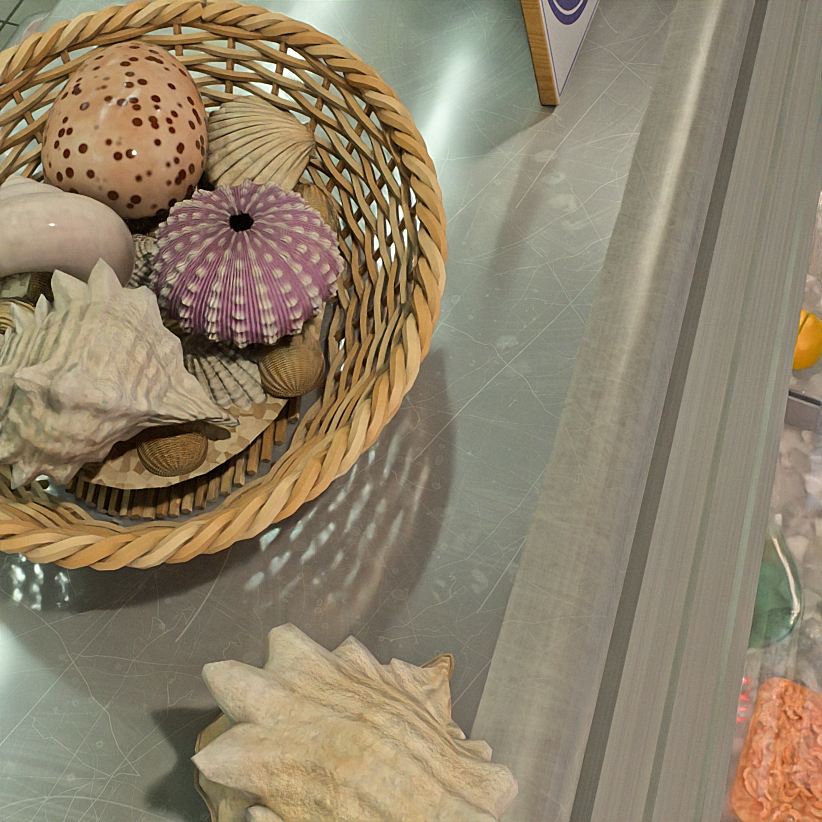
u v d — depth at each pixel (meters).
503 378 0.501
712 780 0.479
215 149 0.493
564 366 0.505
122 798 0.404
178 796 0.405
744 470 0.555
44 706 0.420
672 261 0.543
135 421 0.407
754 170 0.637
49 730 0.415
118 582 0.446
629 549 0.479
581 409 0.494
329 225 0.493
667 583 0.505
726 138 0.645
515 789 0.345
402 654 0.434
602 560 0.462
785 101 0.671
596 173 0.566
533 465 0.479
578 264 0.536
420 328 0.435
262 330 0.430
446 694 0.410
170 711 0.420
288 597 0.445
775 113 0.665
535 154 0.572
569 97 0.593
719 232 0.604
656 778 0.464
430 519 0.464
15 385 0.390
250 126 0.493
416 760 0.342
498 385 0.499
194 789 0.406
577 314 0.521
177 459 0.432
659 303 0.529
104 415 0.389
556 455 0.482
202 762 0.334
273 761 0.342
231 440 0.445
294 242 0.433
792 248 0.631
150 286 0.443
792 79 0.680
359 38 0.612
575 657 0.439
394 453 0.480
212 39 0.534
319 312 0.442
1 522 0.386
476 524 0.464
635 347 0.513
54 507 0.443
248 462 0.470
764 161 0.644
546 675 0.432
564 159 0.571
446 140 0.575
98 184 0.461
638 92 0.597
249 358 0.454
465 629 0.440
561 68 0.583
